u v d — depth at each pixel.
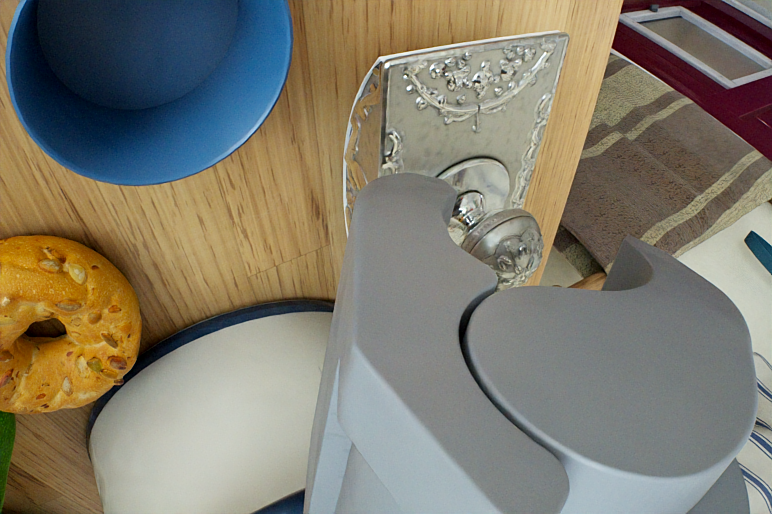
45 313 0.159
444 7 0.187
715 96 1.035
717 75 1.123
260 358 0.226
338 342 0.088
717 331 0.088
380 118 0.168
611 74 0.803
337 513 0.083
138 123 0.147
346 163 0.214
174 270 0.210
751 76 1.142
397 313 0.070
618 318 0.083
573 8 0.219
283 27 0.125
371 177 0.199
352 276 0.081
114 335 0.182
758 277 0.642
